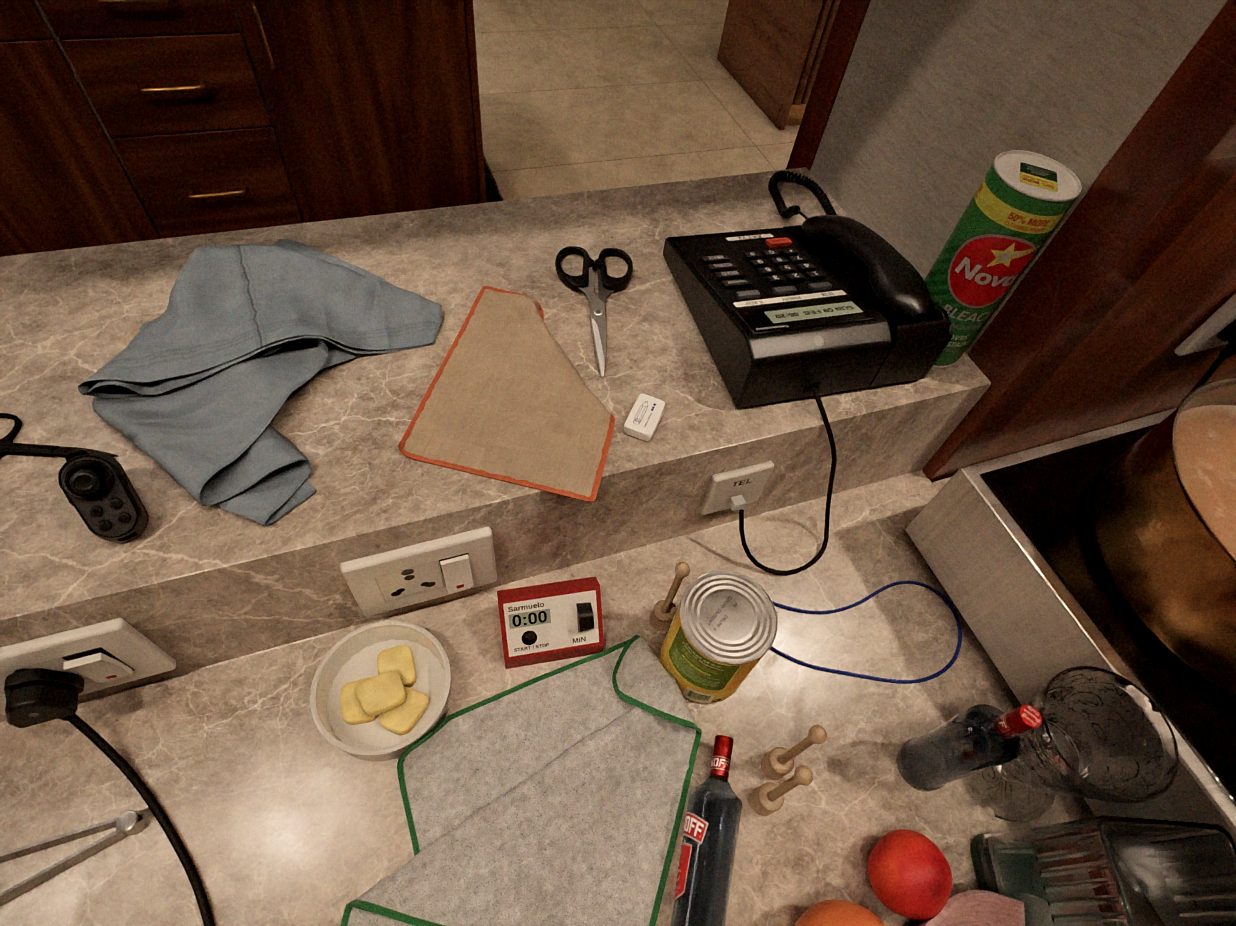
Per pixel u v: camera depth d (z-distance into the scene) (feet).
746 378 1.781
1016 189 1.626
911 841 1.591
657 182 9.010
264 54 5.714
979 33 1.856
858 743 1.854
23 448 1.565
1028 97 1.765
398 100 6.374
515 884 1.534
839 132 2.469
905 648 2.033
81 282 1.905
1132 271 1.711
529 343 1.903
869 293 1.925
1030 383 2.049
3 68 5.201
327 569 1.615
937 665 2.013
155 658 1.610
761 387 1.823
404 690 1.731
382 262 2.090
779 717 1.872
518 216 2.299
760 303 1.867
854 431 2.006
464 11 5.974
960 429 2.231
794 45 9.400
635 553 2.121
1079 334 1.895
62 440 1.604
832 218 2.119
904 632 2.064
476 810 1.652
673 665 1.799
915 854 1.562
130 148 5.926
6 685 1.440
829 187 2.590
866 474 2.305
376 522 1.568
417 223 2.219
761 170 9.466
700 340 2.042
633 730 1.759
